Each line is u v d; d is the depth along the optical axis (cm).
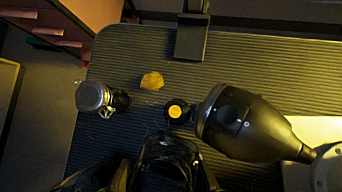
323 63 25.8
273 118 8.5
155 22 122.5
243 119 8.5
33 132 124.9
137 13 110.4
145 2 104.3
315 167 22.6
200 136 10.4
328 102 25.0
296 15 93.1
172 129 27.7
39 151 122.1
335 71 25.4
